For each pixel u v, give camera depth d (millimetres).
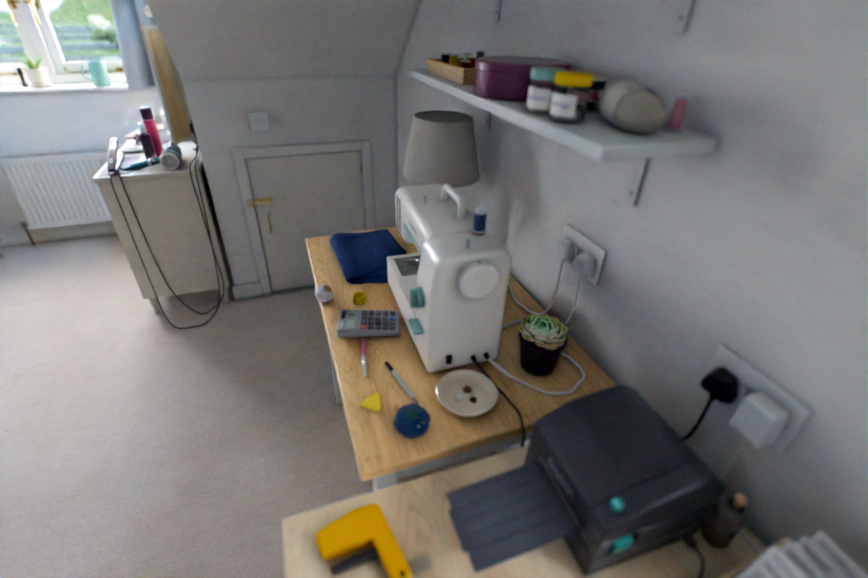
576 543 602
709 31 616
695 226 689
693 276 708
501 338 1024
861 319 499
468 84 1016
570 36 894
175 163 1955
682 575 603
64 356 1995
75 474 1496
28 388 1823
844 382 525
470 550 579
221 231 2206
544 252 1117
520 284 1264
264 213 2235
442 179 1223
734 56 589
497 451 1597
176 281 2220
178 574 1242
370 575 595
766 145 569
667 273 757
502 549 576
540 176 1080
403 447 761
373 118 2171
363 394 864
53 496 1425
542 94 716
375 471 724
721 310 669
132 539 1319
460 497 641
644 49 726
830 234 516
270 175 2148
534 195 1119
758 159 581
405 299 1008
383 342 1000
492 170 1316
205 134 1957
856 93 470
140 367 1950
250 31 1630
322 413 1759
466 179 1247
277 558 1288
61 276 2577
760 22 550
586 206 933
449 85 1006
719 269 662
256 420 1719
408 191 1029
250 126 1996
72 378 1880
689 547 604
